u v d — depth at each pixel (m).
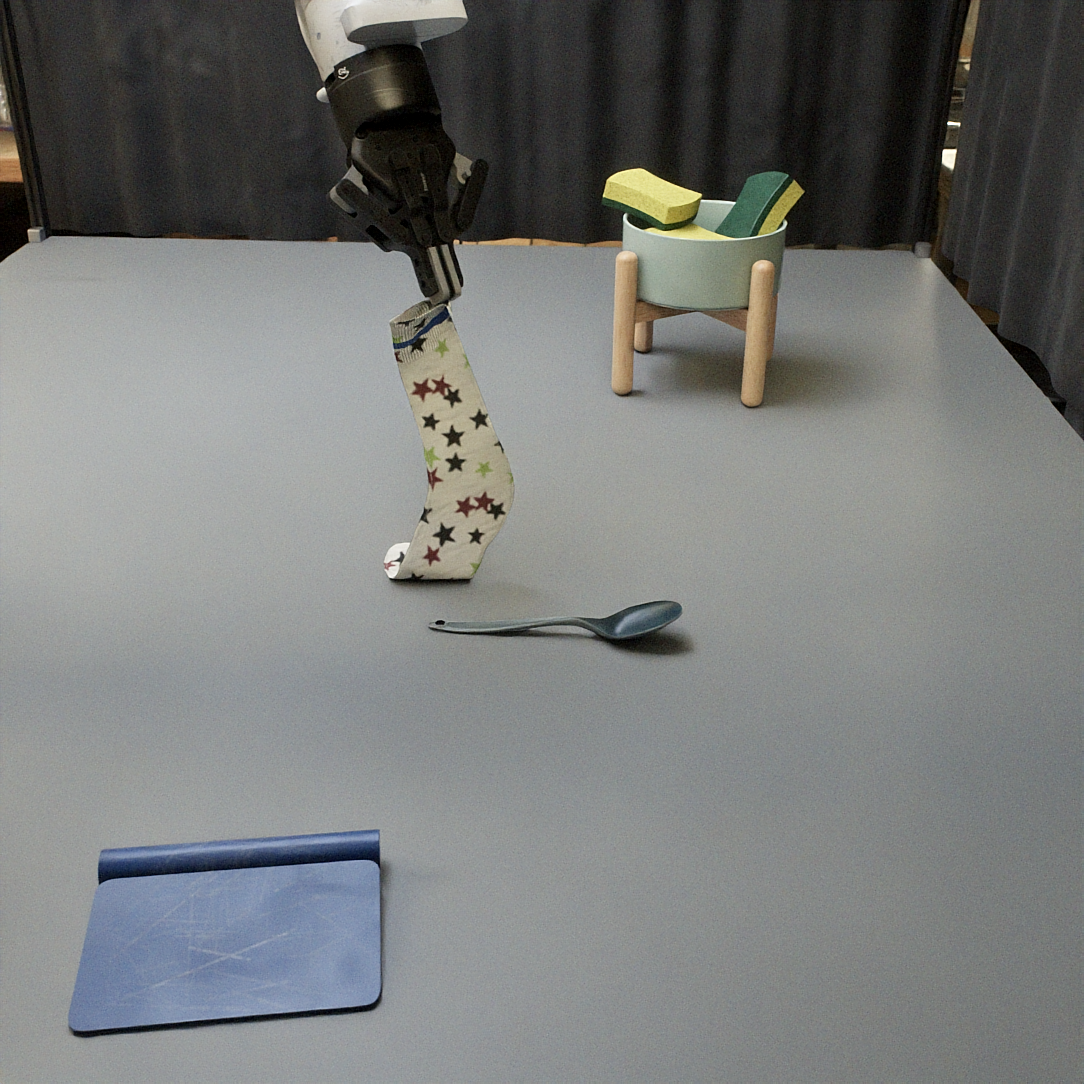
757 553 1.059
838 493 1.160
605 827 0.759
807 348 1.502
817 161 1.851
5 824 0.759
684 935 0.684
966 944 0.681
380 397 1.358
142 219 1.901
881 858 0.738
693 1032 0.628
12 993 0.648
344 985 0.646
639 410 1.331
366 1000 0.639
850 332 1.554
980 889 0.717
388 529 1.092
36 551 1.053
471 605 0.982
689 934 0.684
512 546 1.066
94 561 1.039
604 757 0.817
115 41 1.789
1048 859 0.739
